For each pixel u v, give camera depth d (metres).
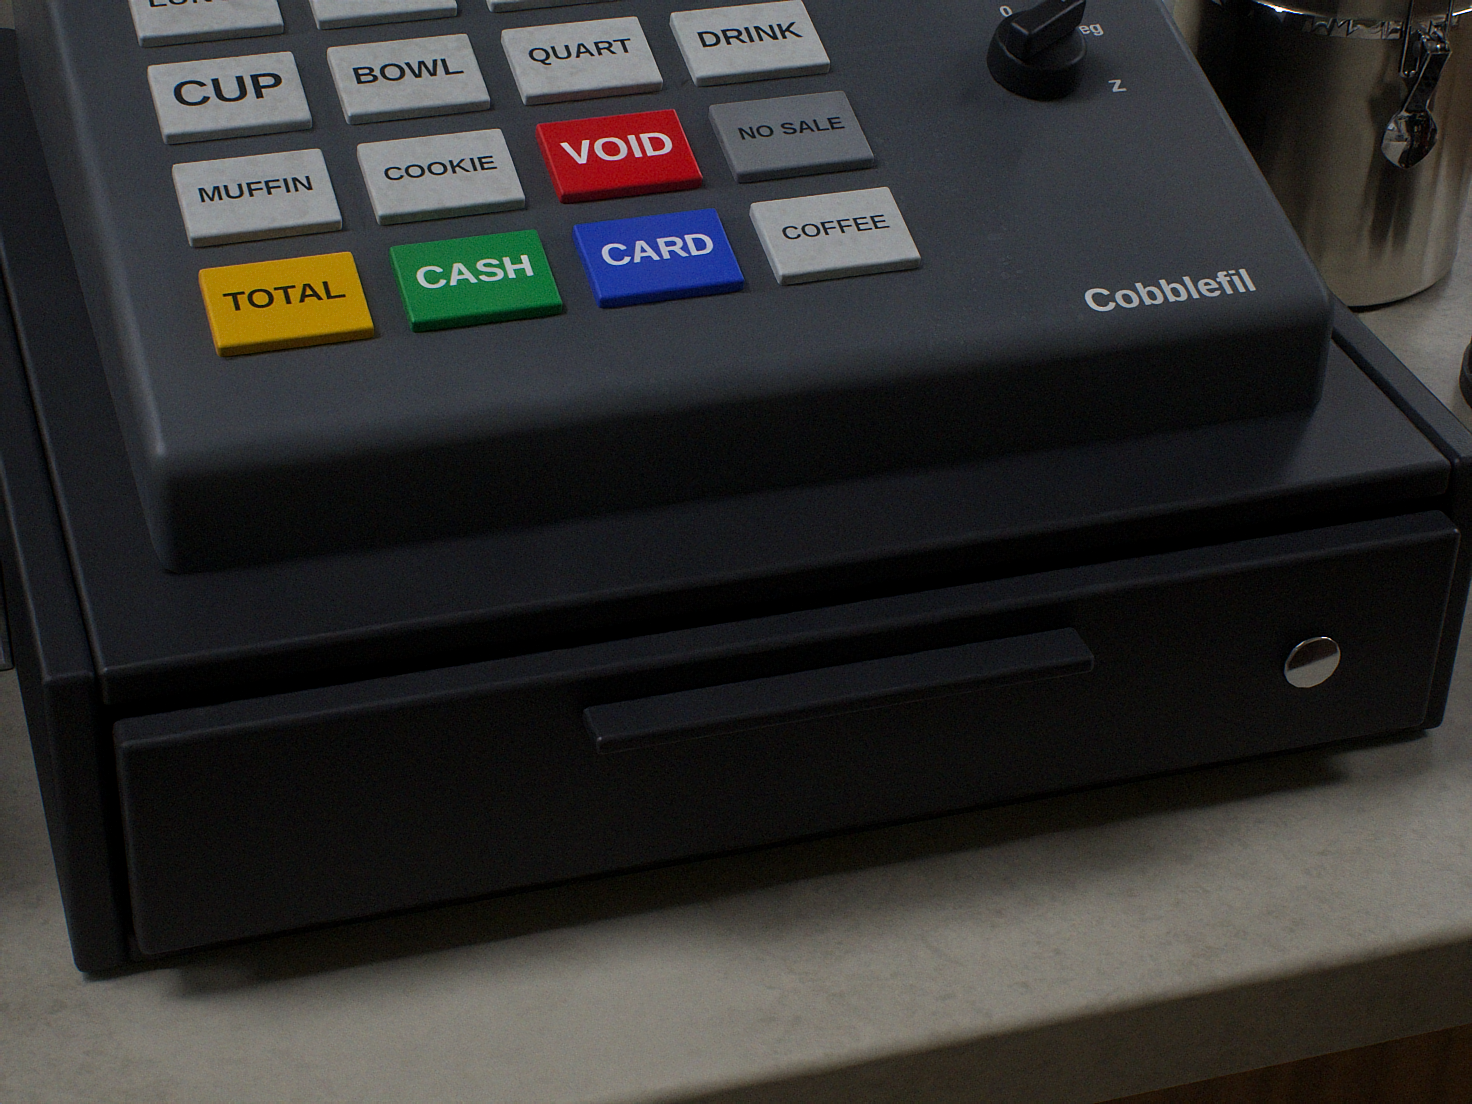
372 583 0.775
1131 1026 0.804
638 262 0.817
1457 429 0.856
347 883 0.783
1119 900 0.831
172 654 0.747
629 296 0.810
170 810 0.752
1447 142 1.092
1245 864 0.846
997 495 0.819
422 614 0.764
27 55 0.971
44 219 0.939
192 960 0.800
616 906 0.823
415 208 0.821
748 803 0.811
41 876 0.827
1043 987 0.801
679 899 0.827
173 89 0.842
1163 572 0.815
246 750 0.749
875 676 0.788
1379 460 0.840
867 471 0.827
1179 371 0.841
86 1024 0.778
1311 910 0.830
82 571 0.776
